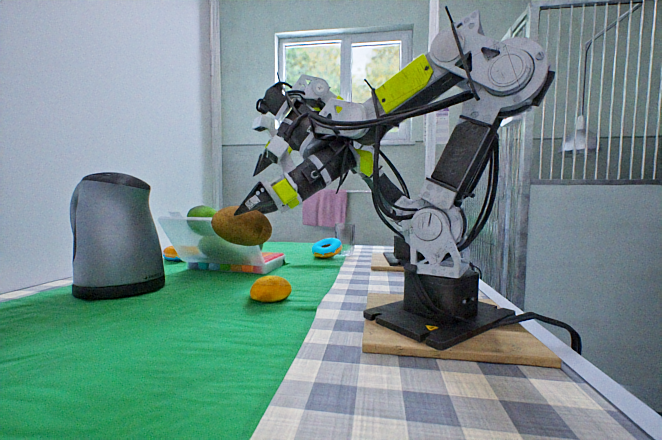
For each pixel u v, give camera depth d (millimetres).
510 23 2540
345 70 2825
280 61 2926
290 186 440
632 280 1507
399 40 2741
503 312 443
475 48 370
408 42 2723
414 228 420
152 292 597
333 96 768
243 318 467
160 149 1004
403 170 2741
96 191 555
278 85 748
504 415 259
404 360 348
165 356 352
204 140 1255
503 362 340
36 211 642
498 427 245
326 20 2748
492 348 353
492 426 246
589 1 1448
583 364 347
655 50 2409
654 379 1523
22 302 534
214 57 1279
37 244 645
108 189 555
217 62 1285
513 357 338
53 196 675
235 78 2902
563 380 310
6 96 587
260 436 234
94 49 766
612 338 1537
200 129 1226
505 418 255
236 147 2946
